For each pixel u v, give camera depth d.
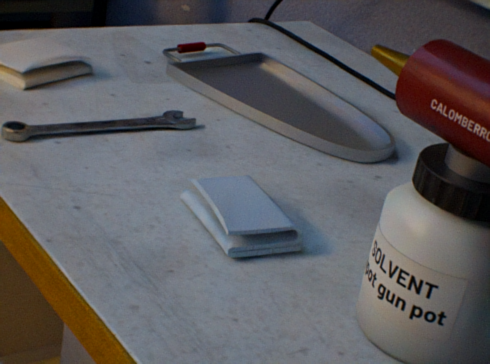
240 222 0.666
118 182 0.734
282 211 0.690
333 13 1.190
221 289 0.628
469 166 0.555
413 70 0.572
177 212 0.709
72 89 0.880
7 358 1.154
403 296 0.572
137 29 1.063
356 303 0.627
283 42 1.114
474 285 0.556
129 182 0.738
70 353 0.645
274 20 1.288
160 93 0.909
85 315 0.584
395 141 0.906
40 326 1.169
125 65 0.958
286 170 0.807
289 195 0.766
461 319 0.567
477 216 0.549
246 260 0.666
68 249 0.638
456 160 0.560
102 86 0.899
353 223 0.743
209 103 0.908
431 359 0.580
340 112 0.940
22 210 0.672
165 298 0.607
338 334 0.606
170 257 0.652
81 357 0.631
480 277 0.554
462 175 0.558
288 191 0.772
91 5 1.180
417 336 0.576
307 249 0.694
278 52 1.079
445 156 0.580
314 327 0.608
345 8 1.171
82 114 0.835
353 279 0.668
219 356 0.564
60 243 0.643
